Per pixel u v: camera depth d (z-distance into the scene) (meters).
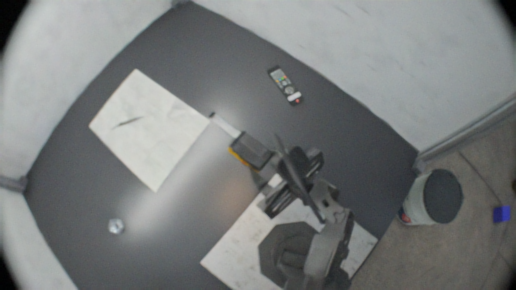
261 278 0.689
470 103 0.480
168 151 0.803
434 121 0.641
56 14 0.523
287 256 0.577
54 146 0.807
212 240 0.729
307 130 0.825
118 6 0.753
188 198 0.763
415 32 0.469
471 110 0.493
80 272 0.675
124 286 0.674
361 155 0.804
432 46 0.457
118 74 0.893
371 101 0.815
